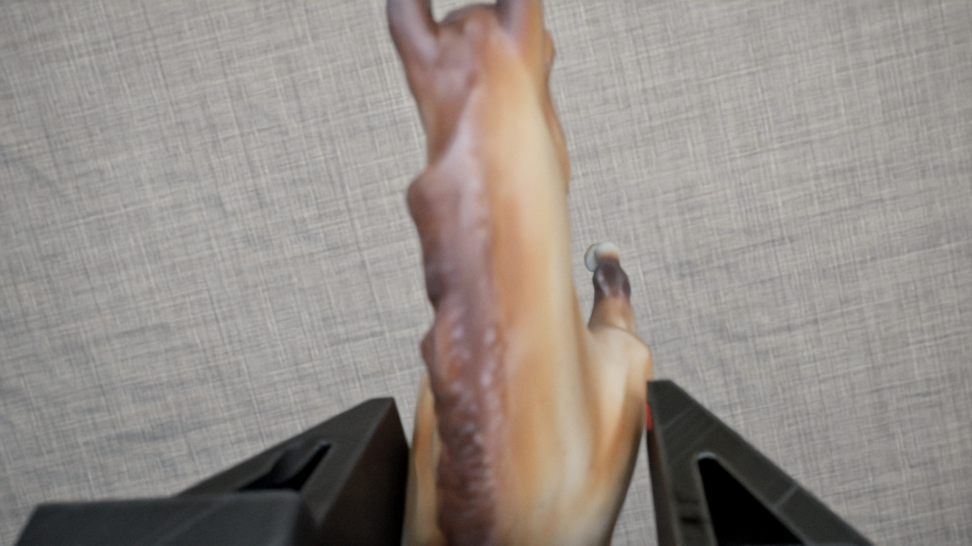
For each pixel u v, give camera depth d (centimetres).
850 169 49.5
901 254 50.2
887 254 50.2
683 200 49.8
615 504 12.1
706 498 11.6
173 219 50.0
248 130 49.3
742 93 49.0
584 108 49.1
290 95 49.0
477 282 8.5
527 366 9.2
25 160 49.6
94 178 49.7
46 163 49.6
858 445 51.8
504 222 8.6
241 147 49.4
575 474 10.9
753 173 49.6
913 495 52.2
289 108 49.1
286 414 51.6
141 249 50.3
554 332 9.2
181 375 51.3
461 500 10.1
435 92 8.8
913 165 49.5
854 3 48.3
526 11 8.8
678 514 10.2
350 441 11.0
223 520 8.0
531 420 9.6
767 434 51.7
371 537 10.8
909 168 49.5
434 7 48.4
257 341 51.0
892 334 50.8
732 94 49.0
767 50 48.6
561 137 10.1
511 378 9.1
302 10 48.4
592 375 12.1
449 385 9.0
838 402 51.4
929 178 49.6
